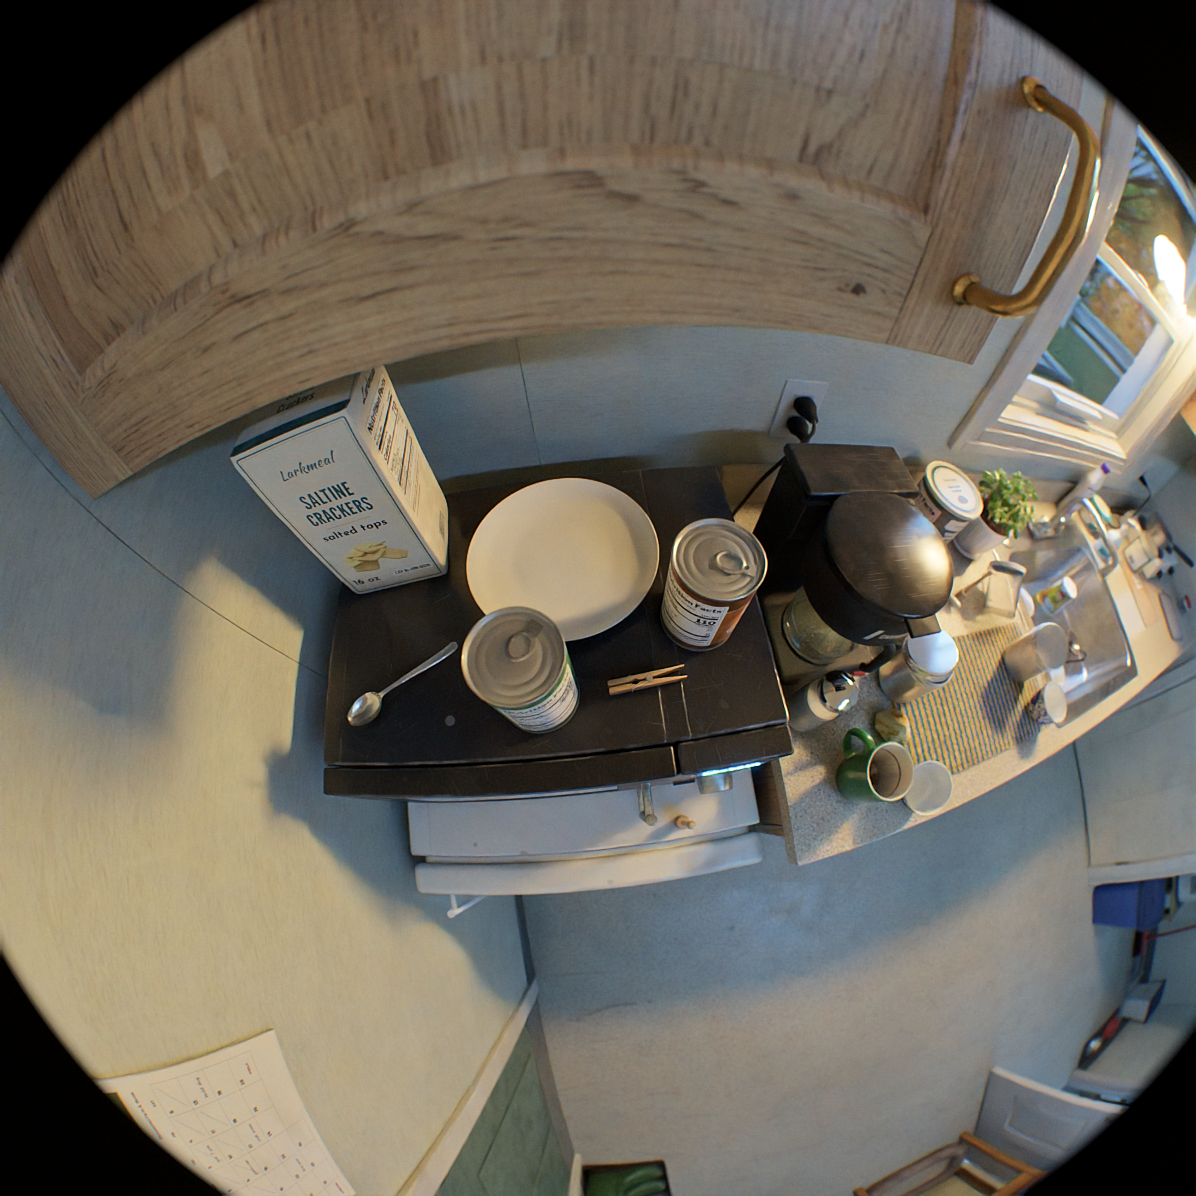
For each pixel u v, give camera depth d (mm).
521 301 138
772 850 1282
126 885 114
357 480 297
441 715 384
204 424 138
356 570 397
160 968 102
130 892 114
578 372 493
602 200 104
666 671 394
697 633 376
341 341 132
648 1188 538
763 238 119
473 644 300
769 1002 1026
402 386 457
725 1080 873
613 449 627
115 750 150
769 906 1194
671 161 92
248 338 112
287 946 263
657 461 662
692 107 73
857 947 1094
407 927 516
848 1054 872
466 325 143
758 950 1123
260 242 81
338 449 264
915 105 52
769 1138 690
